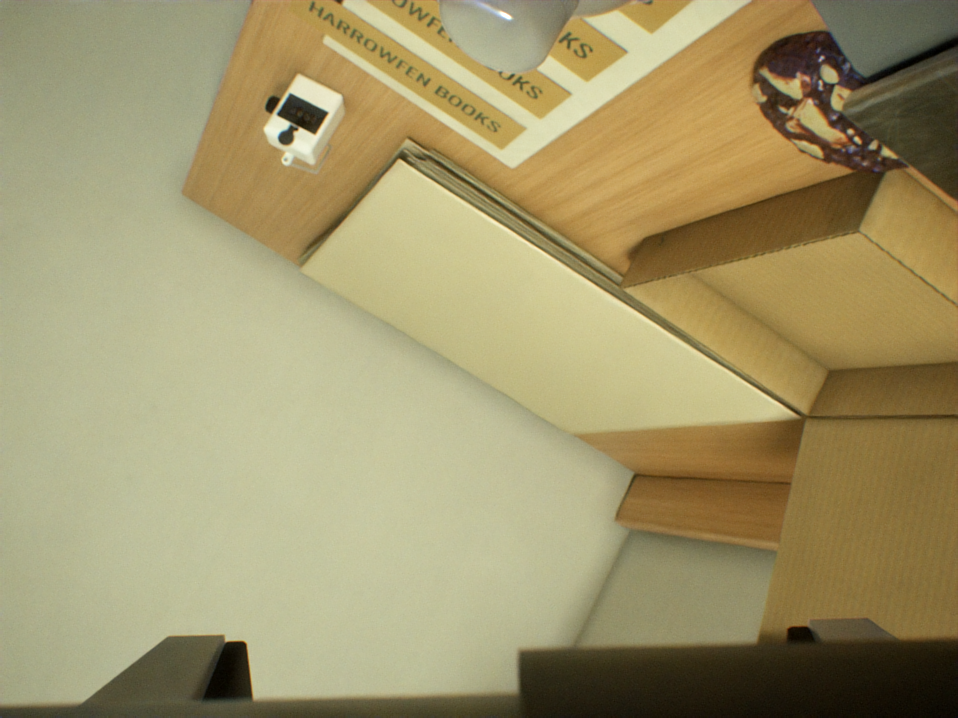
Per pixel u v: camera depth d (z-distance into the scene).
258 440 1.366
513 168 0.793
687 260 0.704
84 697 1.283
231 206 1.270
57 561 1.284
